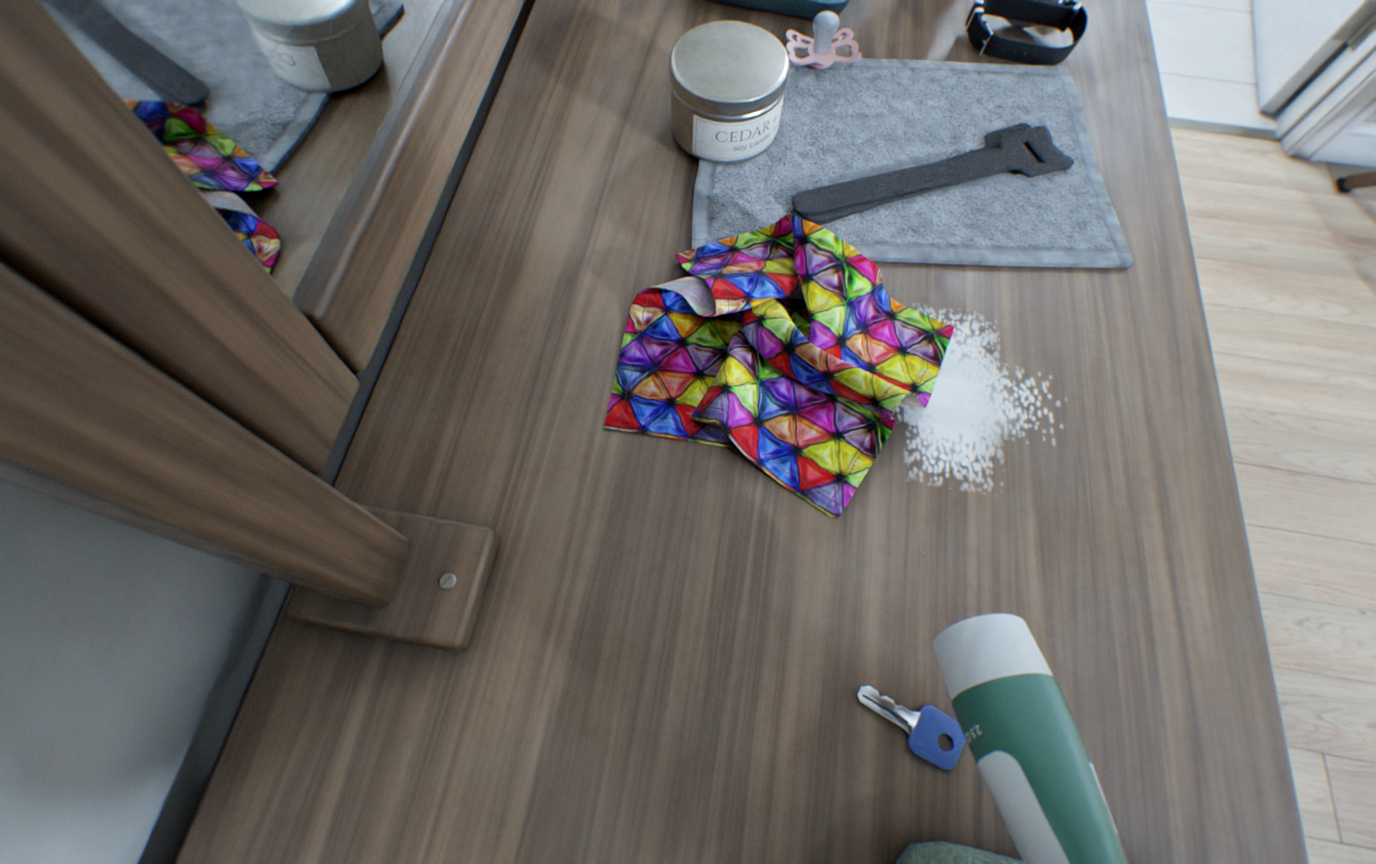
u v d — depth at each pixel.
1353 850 1.014
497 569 0.329
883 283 0.404
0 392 0.127
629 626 0.318
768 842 0.281
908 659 0.313
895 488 0.348
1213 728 0.301
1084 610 0.323
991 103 0.464
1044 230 0.417
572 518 0.340
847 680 0.309
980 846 0.281
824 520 0.341
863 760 0.295
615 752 0.295
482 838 0.281
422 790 0.288
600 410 0.366
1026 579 0.329
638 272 0.406
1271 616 1.160
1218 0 1.875
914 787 0.290
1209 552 0.335
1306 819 1.030
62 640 0.234
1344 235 1.521
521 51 0.490
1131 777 0.293
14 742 0.223
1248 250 1.500
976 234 0.415
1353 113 1.499
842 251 0.370
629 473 0.351
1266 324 1.416
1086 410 0.369
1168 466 0.355
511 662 0.311
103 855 0.267
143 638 0.269
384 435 0.359
